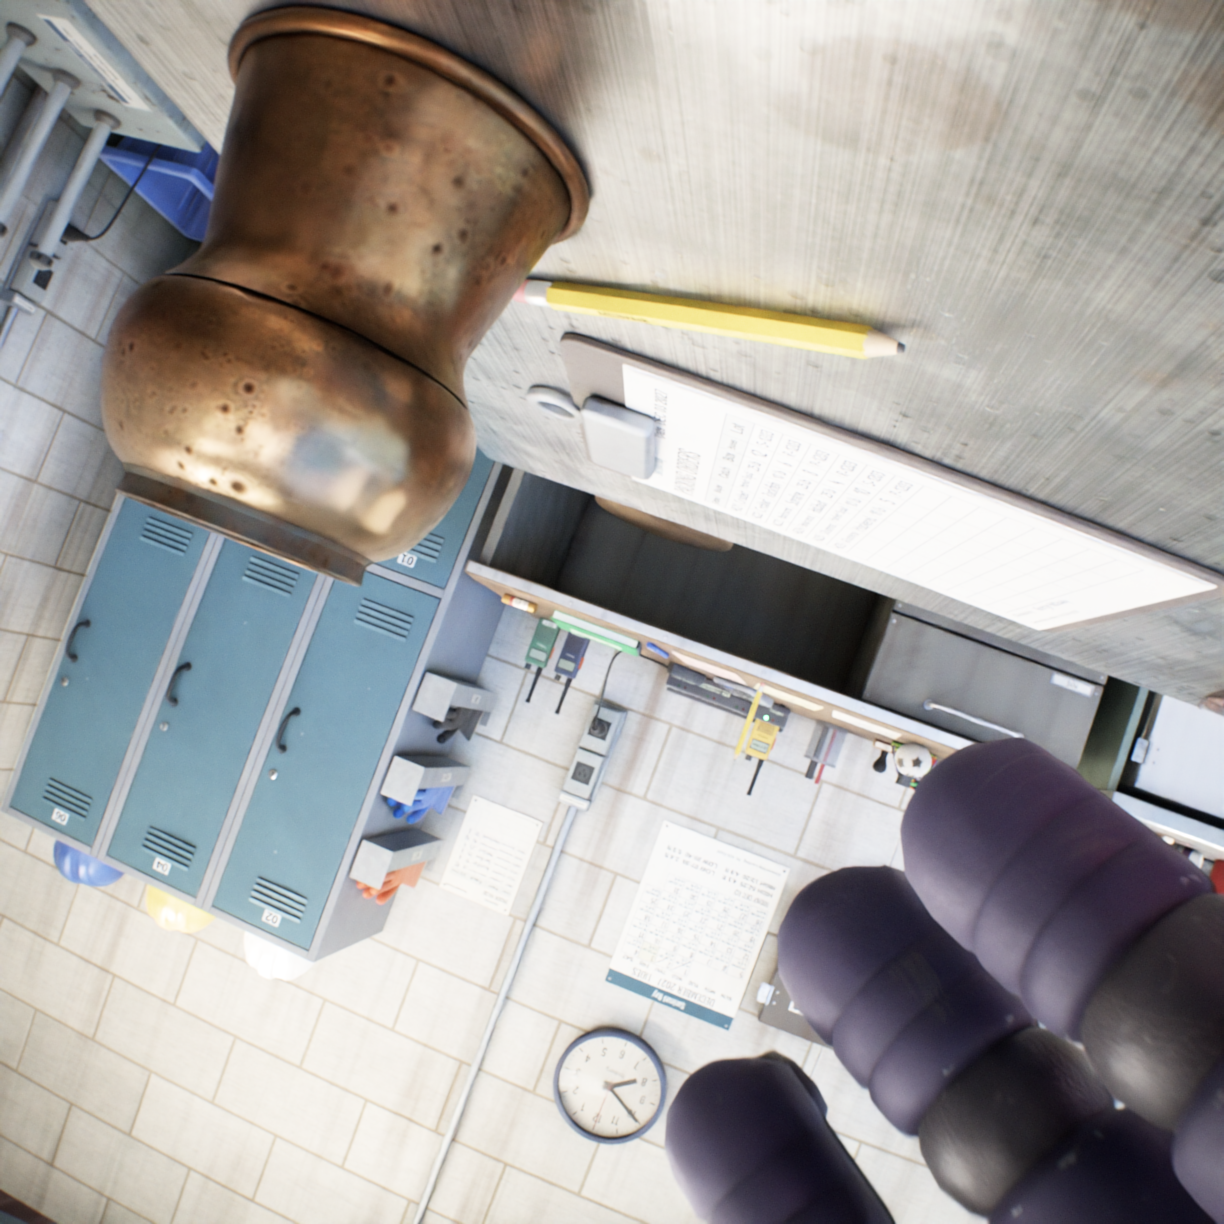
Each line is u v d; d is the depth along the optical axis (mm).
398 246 275
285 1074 2717
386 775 2332
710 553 2711
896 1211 2486
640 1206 2565
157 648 2414
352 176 267
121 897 2832
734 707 2500
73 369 2622
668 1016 2612
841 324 341
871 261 295
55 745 2422
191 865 2344
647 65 240
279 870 2316
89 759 2406
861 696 2010
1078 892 65
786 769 2645
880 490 494
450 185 275
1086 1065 76
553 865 2664
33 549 2713
